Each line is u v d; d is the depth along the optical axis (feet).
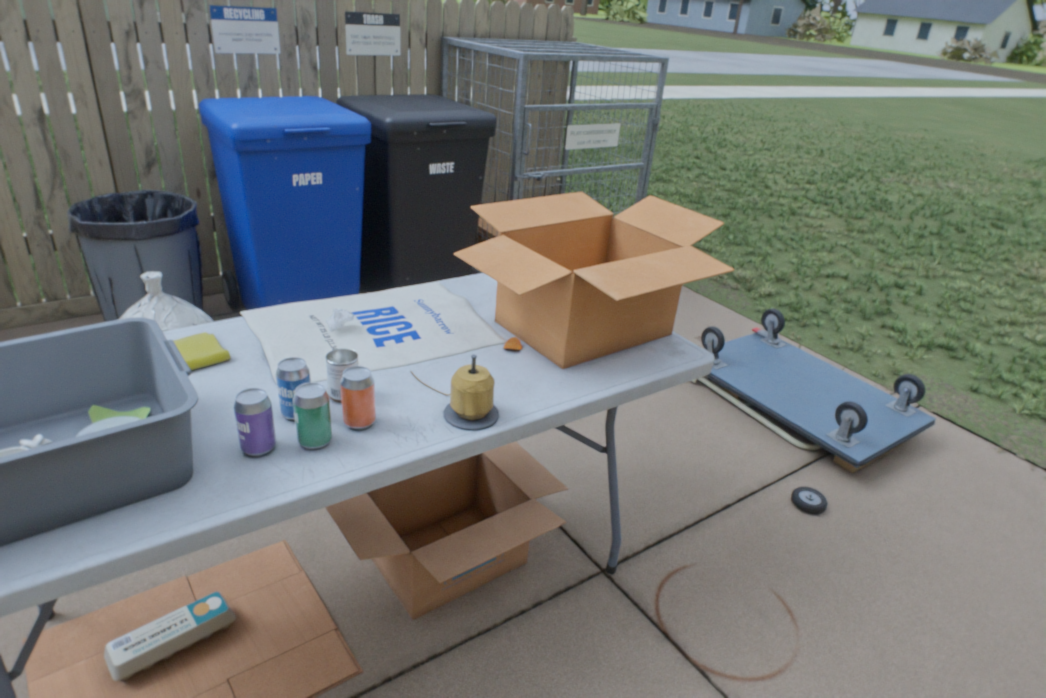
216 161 9.771
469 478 7.057
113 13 9.025
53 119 9.169
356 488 3.995
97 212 9.419
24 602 3.114
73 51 8.959
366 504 6.013
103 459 3.368
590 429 8.820
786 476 8.303
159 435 3.494
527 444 8.423
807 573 6.824
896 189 22.723
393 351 5.340
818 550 7.132
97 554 3.299
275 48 10.370
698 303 12.829
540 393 4.959
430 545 5.636
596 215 6.159
